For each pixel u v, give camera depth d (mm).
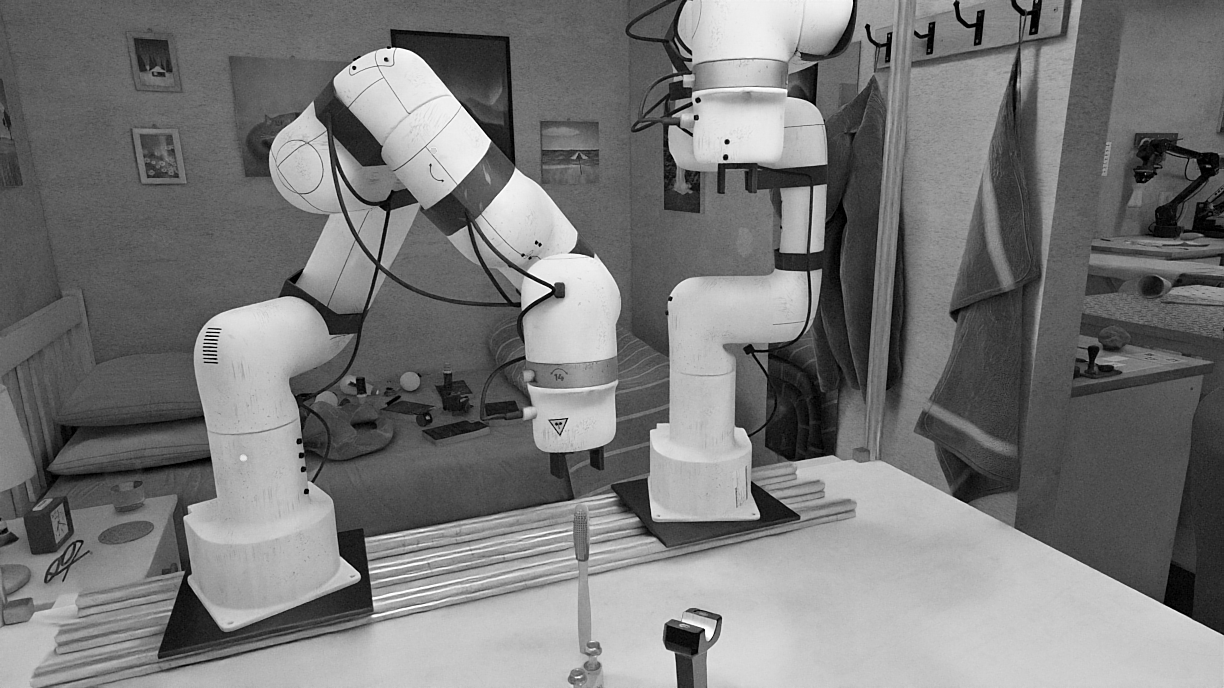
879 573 825
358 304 790
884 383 1111
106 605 770
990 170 1477
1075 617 745
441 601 767
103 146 2518
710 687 647
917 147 1753
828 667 672
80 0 2415
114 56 2478
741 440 941
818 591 791
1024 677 659
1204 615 1263
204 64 2577
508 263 555
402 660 688
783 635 718
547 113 3070
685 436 896
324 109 594
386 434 2247
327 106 593
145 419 2055
